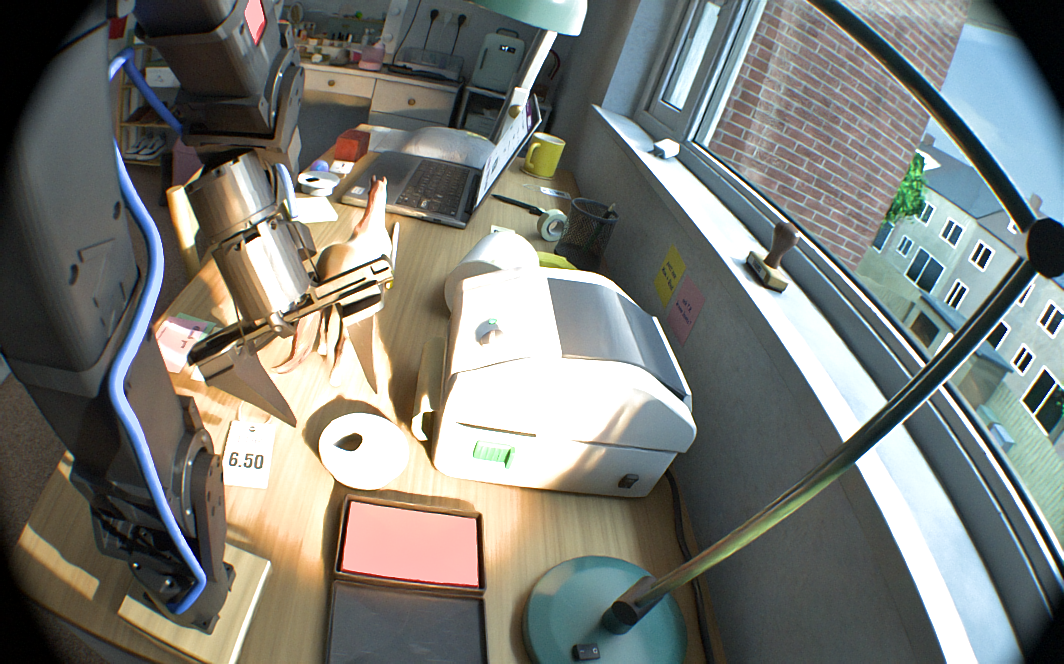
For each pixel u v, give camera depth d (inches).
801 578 13.96
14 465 30.25
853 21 5.56
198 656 8.68
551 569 14.48
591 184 51.02
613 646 12.47
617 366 15.24
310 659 10.45
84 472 6.28
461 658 11.85
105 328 4.64
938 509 11.40
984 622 7.98
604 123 46.32
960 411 13.23
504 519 16.26
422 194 34.13
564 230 35.16
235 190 10.41
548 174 47.18
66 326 3.82
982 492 11.05
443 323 23.86
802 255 23.12
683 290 27.03
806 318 19.32
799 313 19.48
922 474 12.65
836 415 13.69
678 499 18.61
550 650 12.12
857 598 11.40
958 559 9.78
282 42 9.22
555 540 16.16
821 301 21.24
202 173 11.35
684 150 39.27
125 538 7.99
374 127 47.16
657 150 37.09
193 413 8.33
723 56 35.10
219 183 10.10
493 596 13.85
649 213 34.02
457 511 15.28
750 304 18.84
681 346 26.08
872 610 10.68
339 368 19.36
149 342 6.12
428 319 23.76
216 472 8.82
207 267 21.55
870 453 12.62
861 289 19.67
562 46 87.89
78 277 3.81
